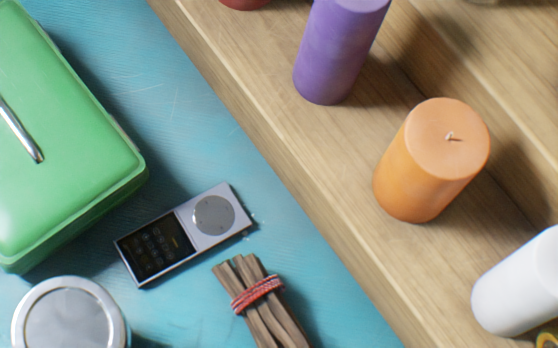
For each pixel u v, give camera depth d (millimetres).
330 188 661
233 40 724
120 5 823
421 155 567
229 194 721
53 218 656
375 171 657
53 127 691
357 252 656
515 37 632
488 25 637
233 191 733
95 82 784
